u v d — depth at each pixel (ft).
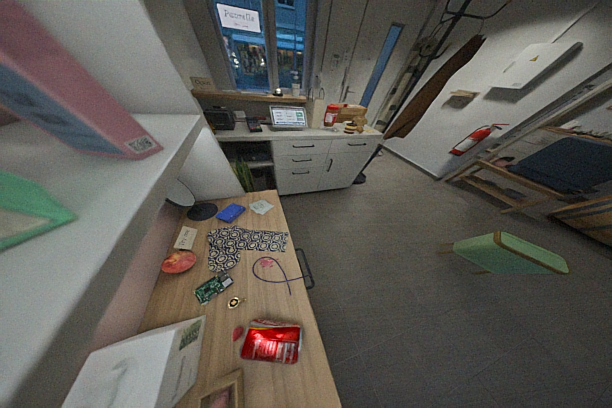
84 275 0.254
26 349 0.188
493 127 5.189
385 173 7.437
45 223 0.293
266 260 1.386
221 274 1.221
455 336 2.836
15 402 0.167
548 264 2.604
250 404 0.796
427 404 2.209
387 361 2.508
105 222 0.333
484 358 2.639
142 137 0.519
